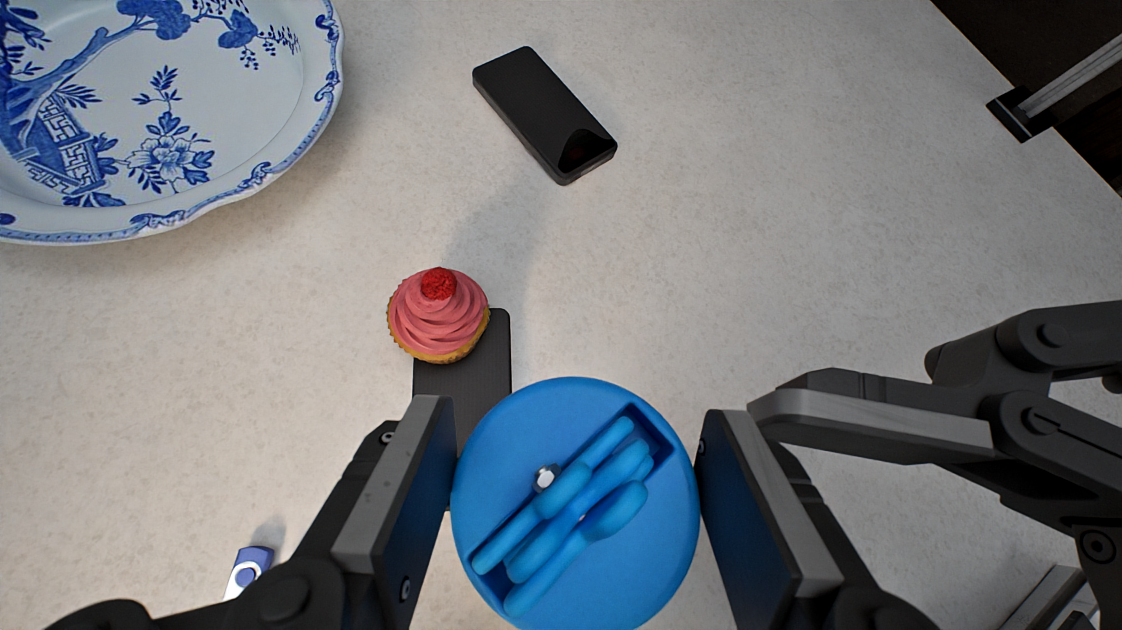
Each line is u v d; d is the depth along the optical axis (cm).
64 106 33.2
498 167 38.9
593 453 8.4
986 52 179.9
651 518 8.9
